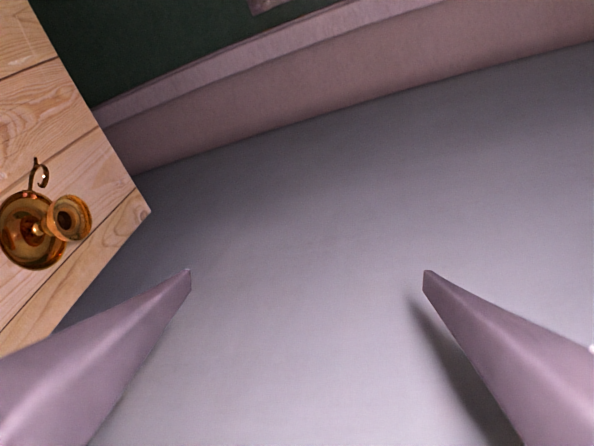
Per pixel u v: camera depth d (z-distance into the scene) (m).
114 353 0.107
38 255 0.418
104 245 0.515
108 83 1.064
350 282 0.449
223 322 0.475
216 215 0.736
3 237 0.383
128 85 1.057
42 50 0.468
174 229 0.758
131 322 0.120
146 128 1.125
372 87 0.941
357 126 0.840
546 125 0.562
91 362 0.095
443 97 0.800
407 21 0.839
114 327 0.112
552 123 0.561
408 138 0.700
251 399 0.365
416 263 0.433
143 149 1.170
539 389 0.085
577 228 0.380
